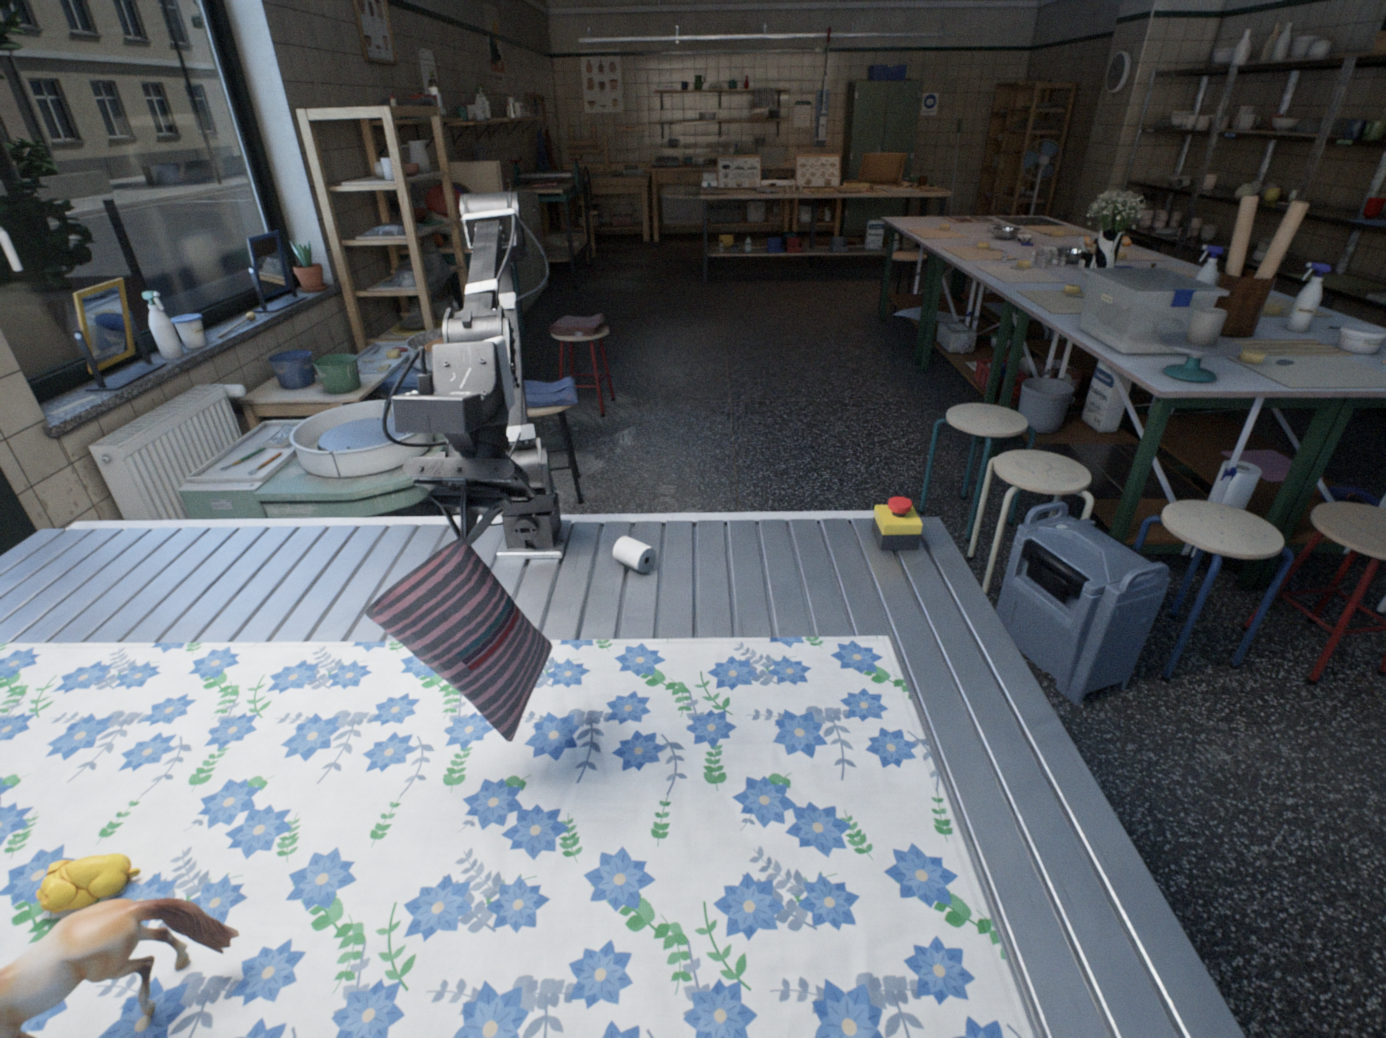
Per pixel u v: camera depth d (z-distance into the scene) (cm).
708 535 126.6
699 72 867.4
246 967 62.8
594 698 91.9
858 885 69.0
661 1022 58.7
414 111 346.1
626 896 68.5
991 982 60.9
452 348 66.6
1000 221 497.0
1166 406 208.6
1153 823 165.1
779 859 71.6
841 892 68.4
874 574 115.2
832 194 651.4
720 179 698.1
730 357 480.9
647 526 129.6
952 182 926.2
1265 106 488.7
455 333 73.4
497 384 66.4
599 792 79.1
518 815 76.6
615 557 117.4
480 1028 58.5
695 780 80.3
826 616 105.9
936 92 873.1
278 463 233.9
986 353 411.9
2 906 67.7
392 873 70.8
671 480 323.5
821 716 88.5
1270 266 231.8
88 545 127.0
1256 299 237.1
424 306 364.7
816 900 67.8
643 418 388.7
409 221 343.1
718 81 872.1
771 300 621.1
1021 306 289.6
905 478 321.5
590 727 87.5
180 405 239.4
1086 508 218.5
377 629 104.9
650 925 66.0
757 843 73.3
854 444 354.5
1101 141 602.6
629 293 653.8
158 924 66.2
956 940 64.2
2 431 186.8
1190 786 173.8
